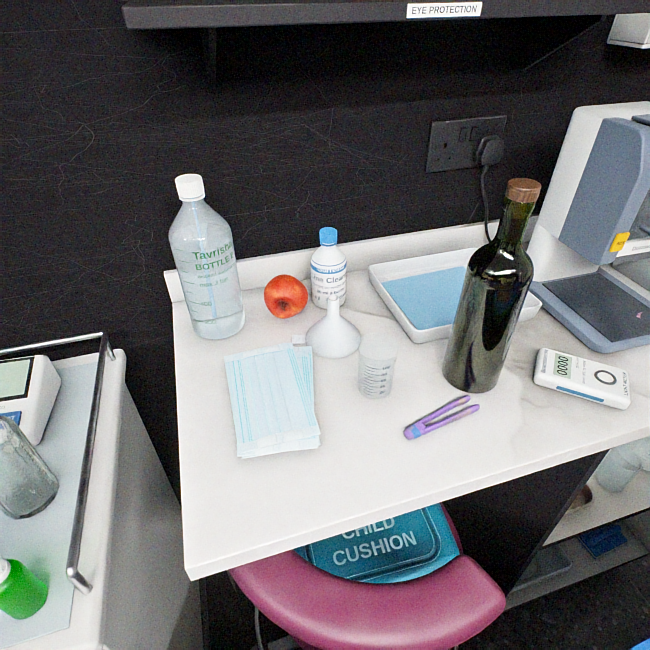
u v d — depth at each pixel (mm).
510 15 490
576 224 653
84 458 490
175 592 799
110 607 486
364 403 583
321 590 484
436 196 808
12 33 499
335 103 652
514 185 438
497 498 902
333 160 706
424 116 706
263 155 667
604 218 604
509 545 893
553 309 717
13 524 476
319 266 695
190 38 551
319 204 746
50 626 401
